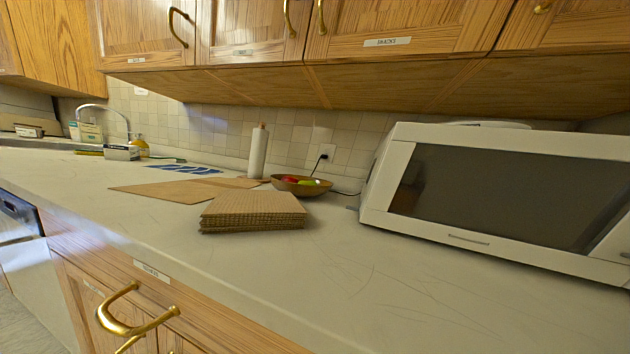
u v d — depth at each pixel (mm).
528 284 205
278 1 353
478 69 305
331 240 244
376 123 616
